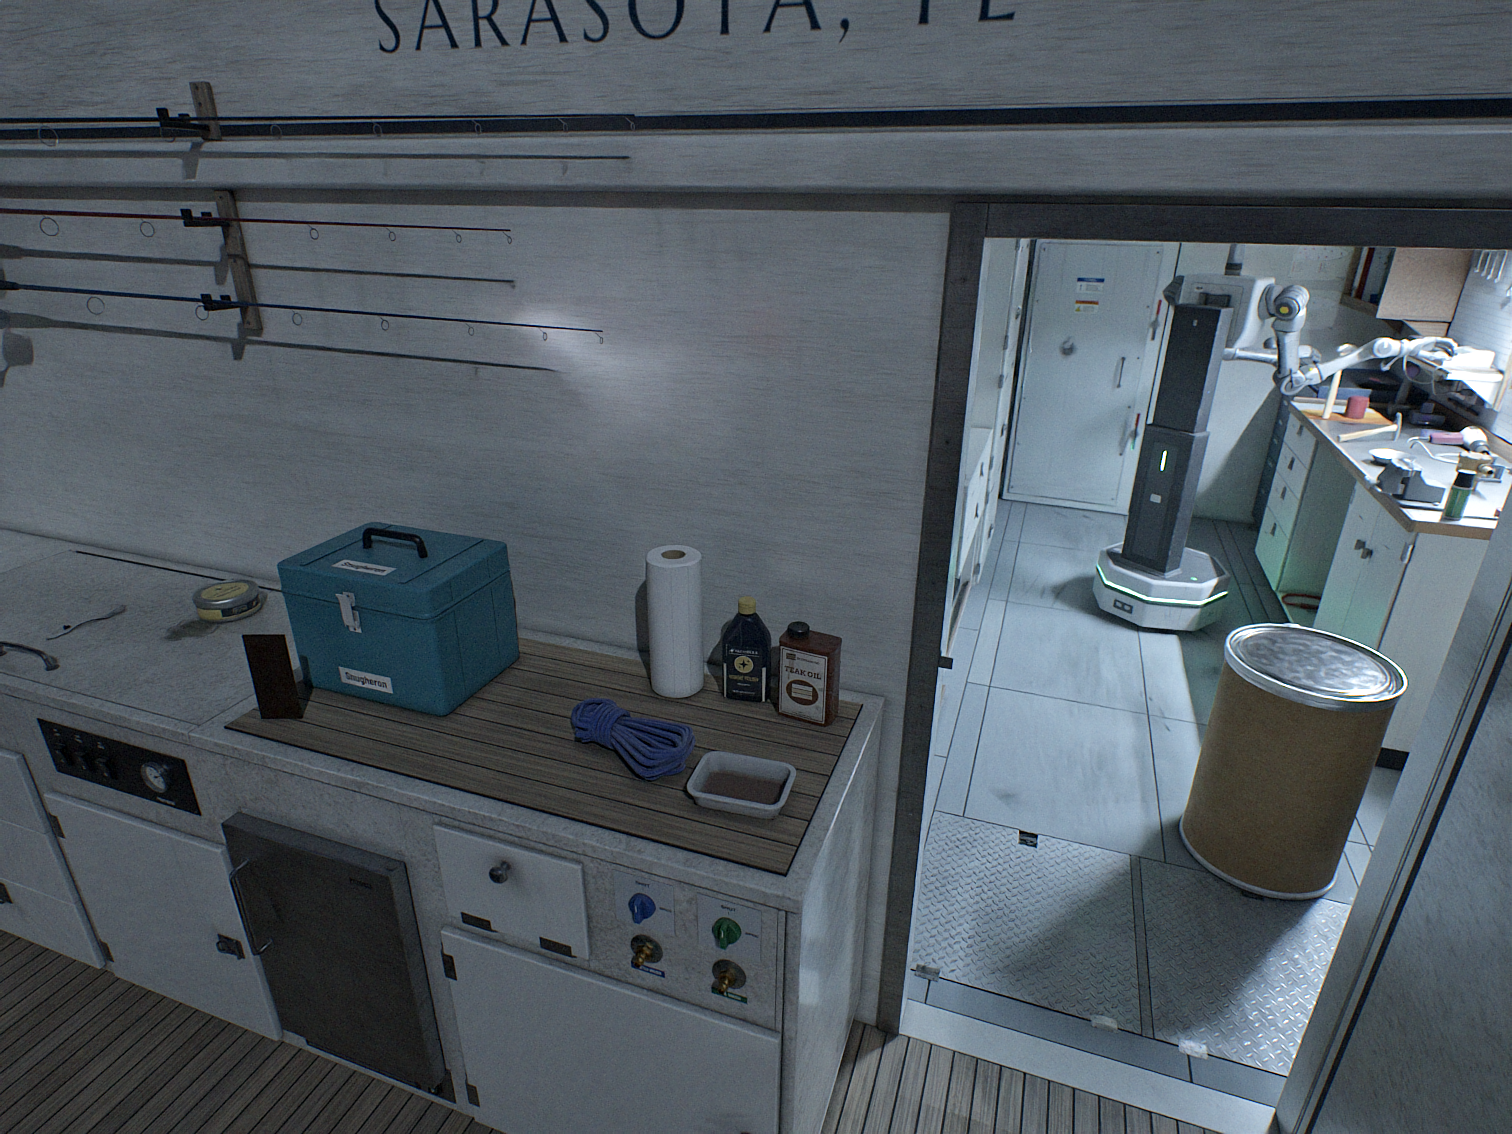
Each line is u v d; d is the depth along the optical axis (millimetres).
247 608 1940
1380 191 1102
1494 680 1200
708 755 1412
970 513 3276
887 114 1284
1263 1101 1851
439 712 1562
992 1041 1976
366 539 1624
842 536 1569
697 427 1586
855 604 1613
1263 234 1174
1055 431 5301
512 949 1448
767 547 1631
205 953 1797
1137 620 3869
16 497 2368
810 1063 1466
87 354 2061
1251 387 4964
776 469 1564
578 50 1408
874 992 1971
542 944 1408
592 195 1488
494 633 1672
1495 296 3554
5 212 1859
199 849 1649
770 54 1313
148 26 1671
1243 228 1179
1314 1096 1594
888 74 1268
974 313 1338
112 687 1663
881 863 1823
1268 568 4237
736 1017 1334
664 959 1340
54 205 1917
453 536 1697
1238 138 1130
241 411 1960
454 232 1515
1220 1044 1975
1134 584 3843
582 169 1445
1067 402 5212
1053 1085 1879
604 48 1393
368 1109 1813
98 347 2039
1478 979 1127
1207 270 4822
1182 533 3767
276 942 1637
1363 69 1086
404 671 1551
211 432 2018
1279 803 2296
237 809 1588
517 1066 1558
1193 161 1155
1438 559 2667
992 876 2461
